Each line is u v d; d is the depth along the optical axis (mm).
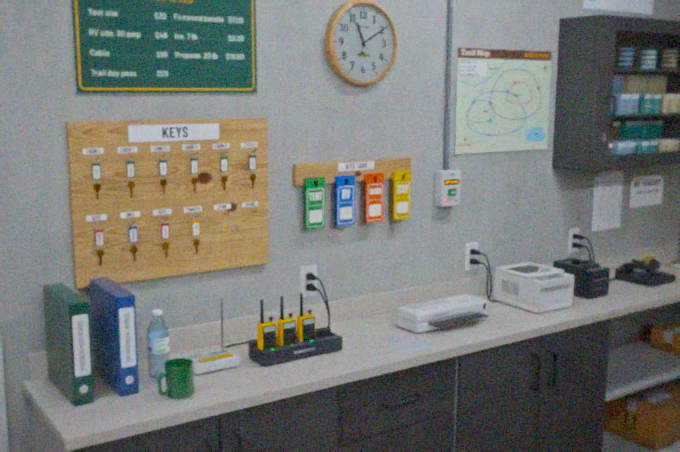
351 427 2488
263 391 2265
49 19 2244
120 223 2422
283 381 2343
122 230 2429
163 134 2459
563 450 3077
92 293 2368
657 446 3631
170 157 2483
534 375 2918
